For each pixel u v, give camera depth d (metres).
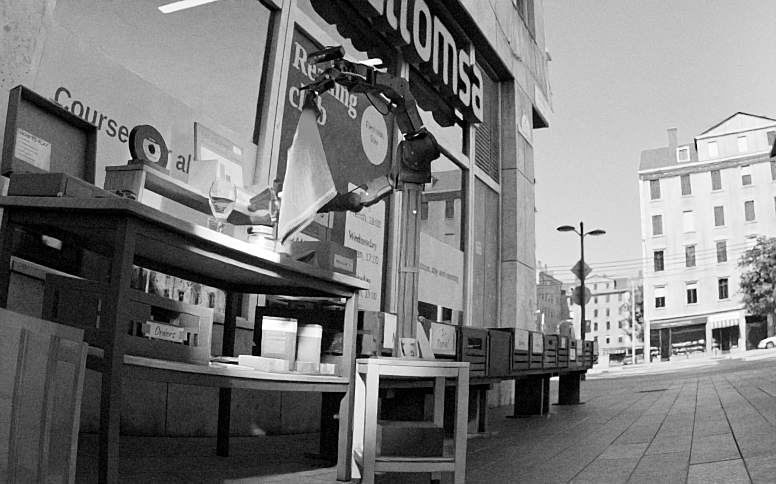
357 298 2.304
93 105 2.795
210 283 2.393
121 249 1.380
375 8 5.205
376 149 5.356
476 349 3.261
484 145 7.910
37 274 2.035
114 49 7.487
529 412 4.897
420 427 1.855
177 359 1.566
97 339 1.382
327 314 2.477
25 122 1.871
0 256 1.562
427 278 5.849
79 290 1.471
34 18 2.281
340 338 2.408
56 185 1.564
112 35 7.489
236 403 2.877
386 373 1.870
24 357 1.018
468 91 6.979
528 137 8.949
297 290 2.394
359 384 2.126
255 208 2.564
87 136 2.121
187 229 1.552
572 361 5.360
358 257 4.787
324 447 2.471
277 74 4.162
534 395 4.953
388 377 2.375
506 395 6.622
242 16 7.566
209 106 8.704
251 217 2.435
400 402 3.000
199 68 8.887
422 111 7.347
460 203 7.075
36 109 1.937
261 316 2.590
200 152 2.524
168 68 8.342
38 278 2.040
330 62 2.119
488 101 8.700
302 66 4.541
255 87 8.504
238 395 2.907
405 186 2.309
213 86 8.831
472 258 6.864
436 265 6.084
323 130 4.656
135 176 2.018
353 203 2.438
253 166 3.848
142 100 3.101
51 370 1.068
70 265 3.272
